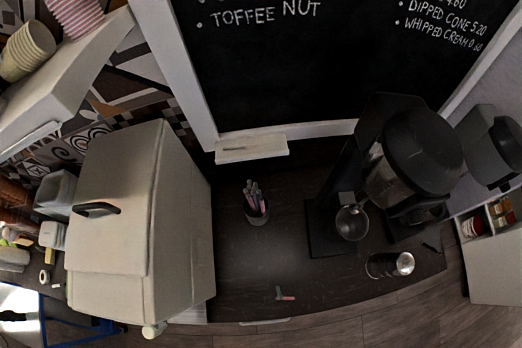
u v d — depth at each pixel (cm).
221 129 51.6
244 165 69.4
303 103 45.4
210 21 25.3
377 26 25.8
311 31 28.2
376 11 23.0
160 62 29.3
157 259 29.1
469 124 25.0
